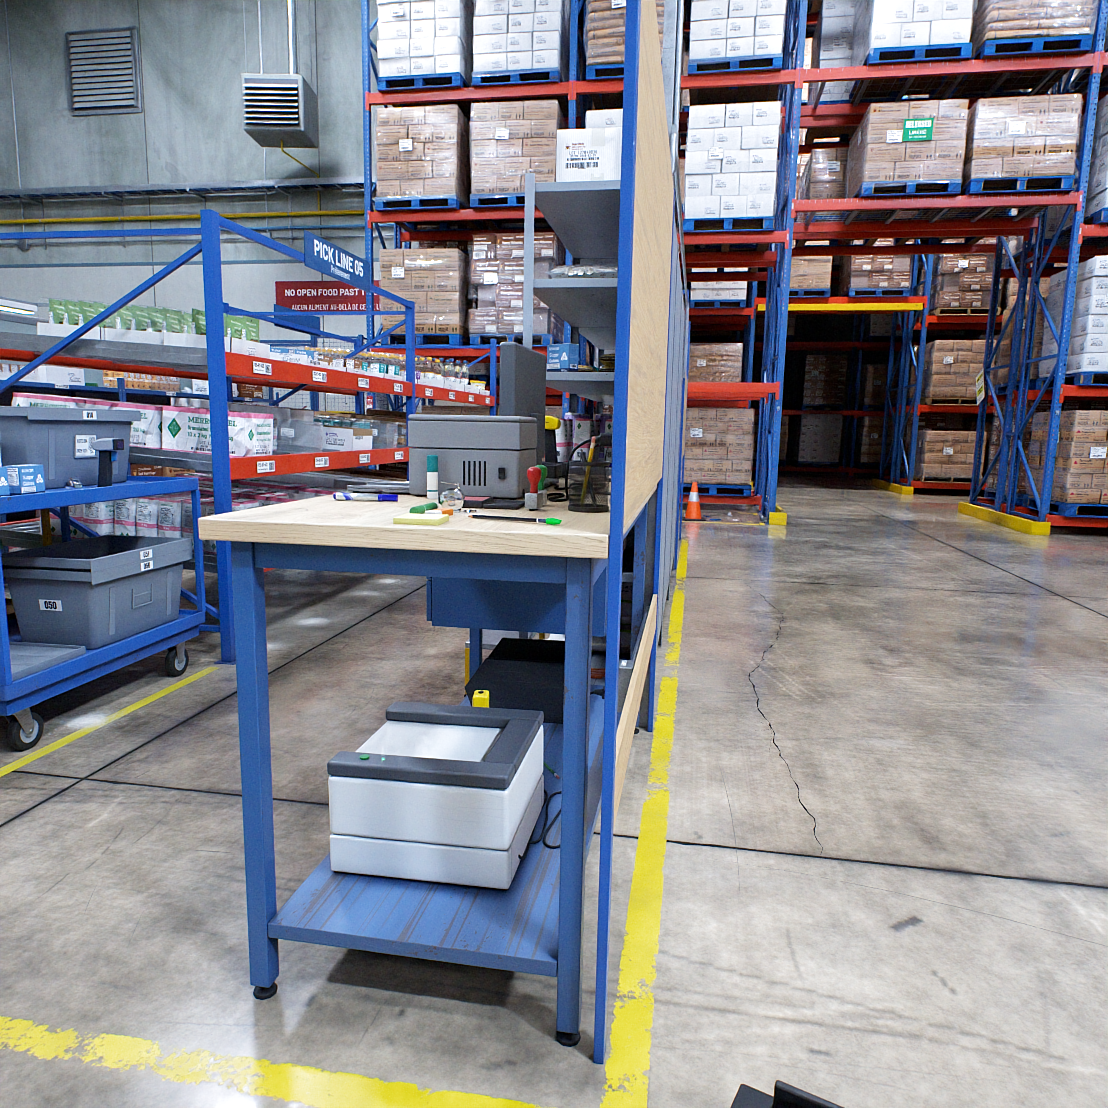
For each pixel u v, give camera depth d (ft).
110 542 11.353
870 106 28.301
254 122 35.558
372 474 22.022
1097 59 26.993
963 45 27.464
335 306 41.376
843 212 32.192
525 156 30.504
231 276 42.137
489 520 4.578
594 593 7.700
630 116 3.726
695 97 31.207
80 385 19.063
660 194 6.177
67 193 42.144
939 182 28.320
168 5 40.531
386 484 6.586
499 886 5.223
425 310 32.123
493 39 30.182
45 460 9.603
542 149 30.374
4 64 42.556
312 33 39.486
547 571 4.259
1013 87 30.589
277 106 35.451
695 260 33.335
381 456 17.166
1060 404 28.799
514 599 7.850
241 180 41.250
